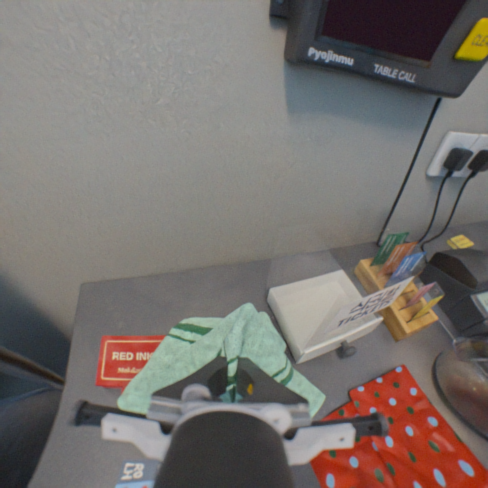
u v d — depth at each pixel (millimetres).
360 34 170
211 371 161
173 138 242
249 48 194
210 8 162
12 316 347
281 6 168
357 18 161
